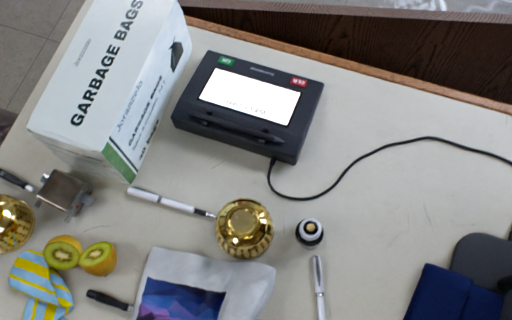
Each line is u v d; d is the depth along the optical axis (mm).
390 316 594
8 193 680
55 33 1698
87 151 570
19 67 1656
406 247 623
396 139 676
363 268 616
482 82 998
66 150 599
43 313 609
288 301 607
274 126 657
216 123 656
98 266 597
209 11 872
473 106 687
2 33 1711
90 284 628
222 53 742
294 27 889
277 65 729
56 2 1746
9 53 1679
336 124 689
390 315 595
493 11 1630
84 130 570
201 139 693
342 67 723
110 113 576
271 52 738
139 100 614
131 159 644
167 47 648
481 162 657
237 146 678
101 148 561
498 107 685
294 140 647
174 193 666
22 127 716
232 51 742
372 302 601
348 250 626
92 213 663
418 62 956
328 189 652
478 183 647
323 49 949
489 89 1020
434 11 833
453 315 568
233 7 859
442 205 640
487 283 590
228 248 599
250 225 589
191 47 737
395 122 685
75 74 598
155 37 611
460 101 693
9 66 1660
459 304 567
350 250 625
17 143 707
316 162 671
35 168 691
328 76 717
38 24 1716
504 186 644
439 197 644
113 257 609
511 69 944
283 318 600
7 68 1658
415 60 950
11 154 701
